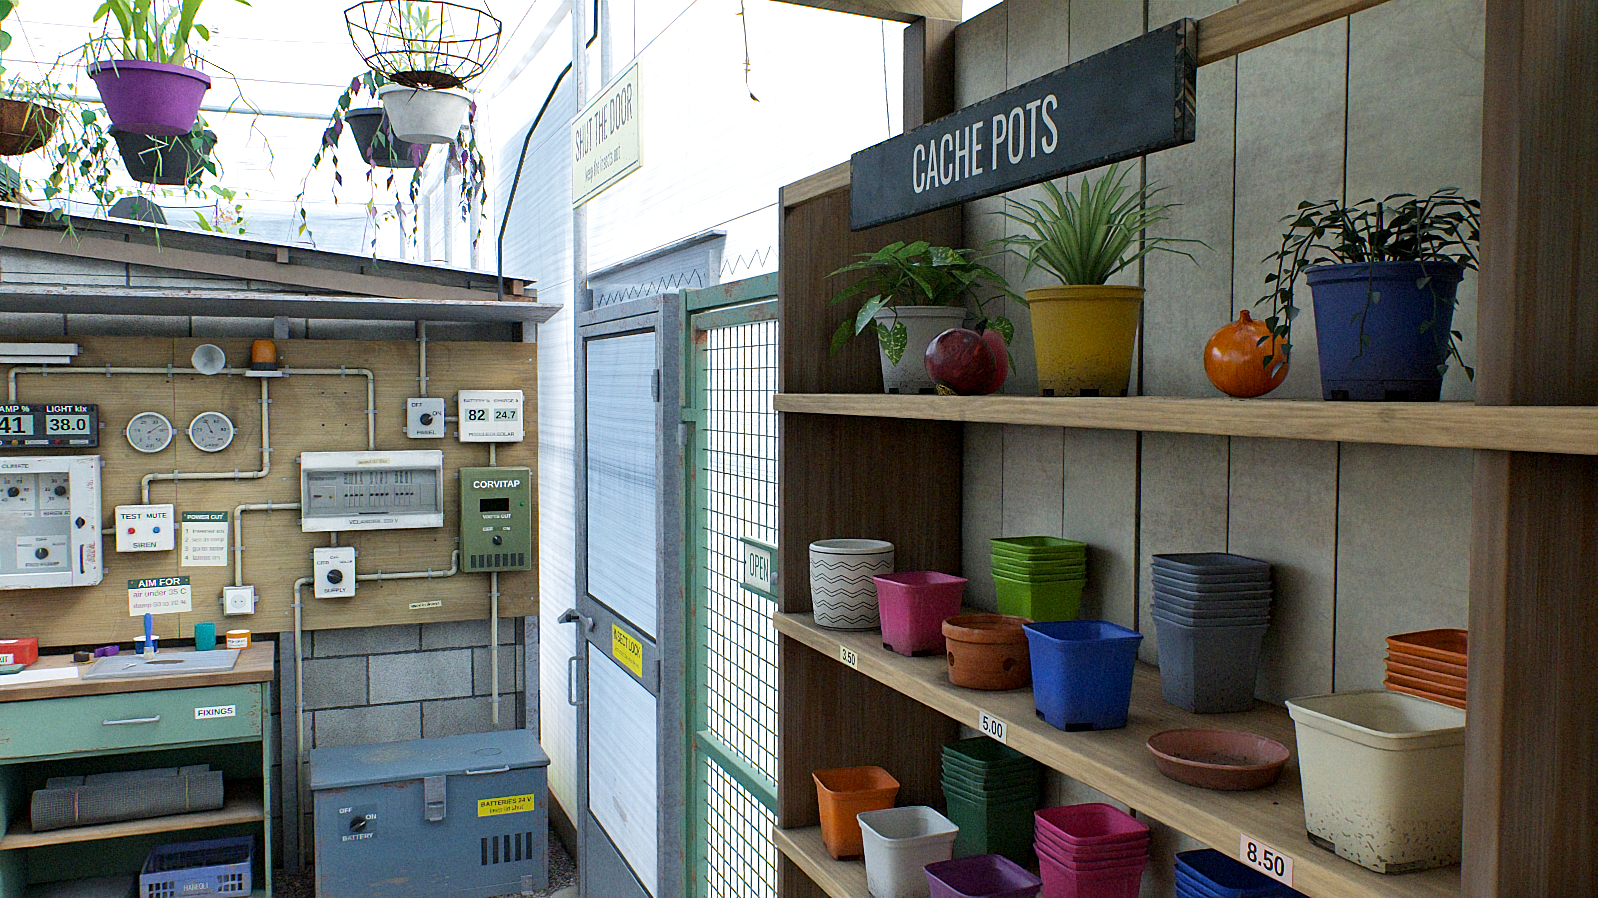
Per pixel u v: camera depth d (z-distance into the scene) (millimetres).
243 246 4929
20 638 4399
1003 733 1194
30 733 4031
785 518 1741
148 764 4604
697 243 3464
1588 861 744
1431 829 819
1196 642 1204
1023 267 1680
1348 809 834
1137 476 1464
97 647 4632
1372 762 810
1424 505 1090
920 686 1351
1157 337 1427
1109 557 1511
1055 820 1453
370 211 3395
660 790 3551
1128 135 997
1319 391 1202
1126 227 1229
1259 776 982
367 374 4821
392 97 3129
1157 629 1265
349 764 4608
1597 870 747
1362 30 1145
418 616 4950
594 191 4025
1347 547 1171
